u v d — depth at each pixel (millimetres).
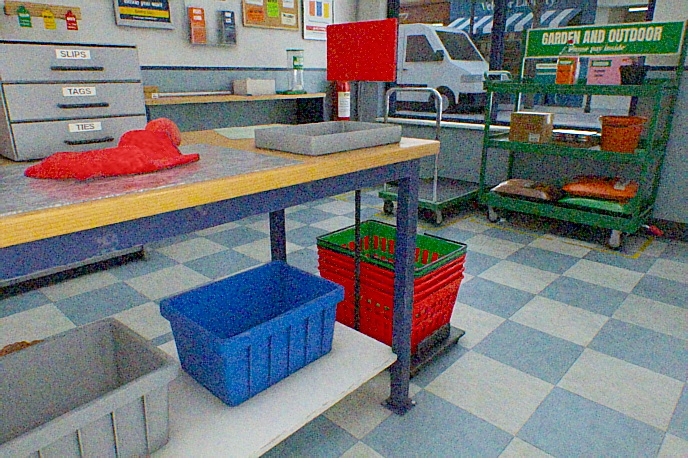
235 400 1119
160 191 671
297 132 1166
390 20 1254
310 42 3725
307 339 1242
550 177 3230
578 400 1425
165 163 801
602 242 2766
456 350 1682
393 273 1479
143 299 2058
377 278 1548
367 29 1311
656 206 2841
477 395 1446
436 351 1595
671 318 1905
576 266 2419
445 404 1407
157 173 777
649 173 2827
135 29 2749
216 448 1003
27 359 1003
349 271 1617
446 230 2973
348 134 1014
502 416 1358
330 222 3129
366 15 3967
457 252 1578
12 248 574
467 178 3665
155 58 2868
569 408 1391
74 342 1073
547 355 1653
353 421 1337
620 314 1936
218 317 1343
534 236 2866
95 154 737
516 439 1272
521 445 1252
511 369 1574
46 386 1039
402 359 1330
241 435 1039
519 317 1911
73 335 1069
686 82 2609
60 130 921
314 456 1215
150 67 2858
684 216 2756
